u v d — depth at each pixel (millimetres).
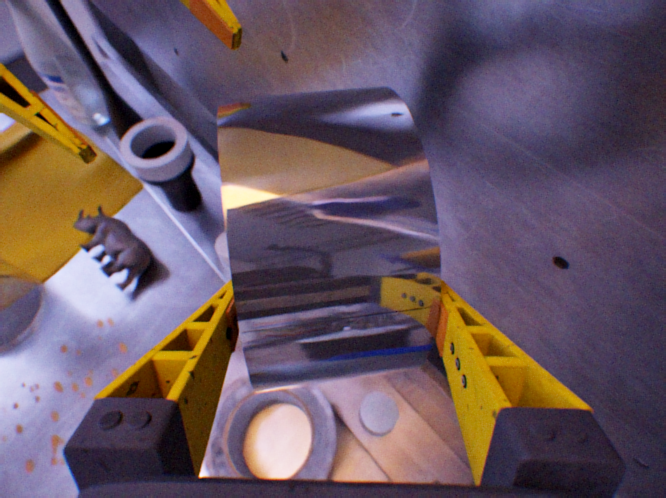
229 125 135
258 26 271
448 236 247
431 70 179
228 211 122
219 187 600
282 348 133
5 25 1352
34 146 657
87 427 87
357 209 125
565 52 132
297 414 446
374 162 129
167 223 574
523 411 88
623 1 113
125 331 502
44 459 439
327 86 250
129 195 600
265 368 139
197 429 106
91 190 606
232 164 126
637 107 126
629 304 173
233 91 377
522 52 143
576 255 179
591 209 159
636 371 194
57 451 442
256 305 125
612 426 236
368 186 127
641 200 142
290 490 72
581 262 179
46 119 144
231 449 386
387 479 412
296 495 71
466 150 192
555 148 155
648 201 141
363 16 191
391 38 186
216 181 606
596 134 140
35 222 587
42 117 146
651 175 135
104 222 542
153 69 748
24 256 560
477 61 159
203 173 614
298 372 144
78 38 444
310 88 267
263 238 122
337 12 204
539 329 233
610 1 115
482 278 246
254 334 129
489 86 161
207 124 690
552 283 202
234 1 276
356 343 137
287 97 152
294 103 146
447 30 161
